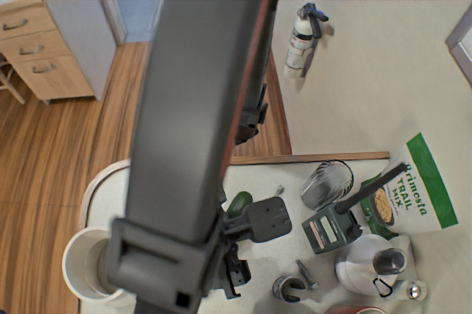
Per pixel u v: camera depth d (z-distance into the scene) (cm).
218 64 11.7
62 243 105.8
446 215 26.9
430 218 29.4
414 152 32.4
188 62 11.9
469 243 28.1
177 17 11.6
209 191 13.0
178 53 11.9
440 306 31.4
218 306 36.6
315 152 94.9
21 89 151.1
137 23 184.1
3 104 144.6
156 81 12.3
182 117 12.4
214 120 12.2
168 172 13.0
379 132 53.8
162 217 13.5
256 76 30.0
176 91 12.2
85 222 41.4
